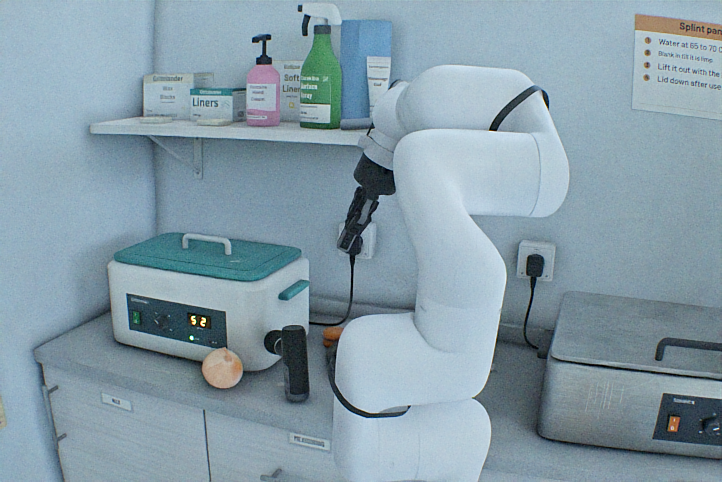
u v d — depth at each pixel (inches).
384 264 65.67
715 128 52.21
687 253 55.60
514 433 46.13
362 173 43.48
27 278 55.67
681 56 51.71
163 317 55.21
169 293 54.67
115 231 67.07
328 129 54.17
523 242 59.39
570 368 42.82
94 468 58.46
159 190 72.50
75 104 58.79
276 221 68.49
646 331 46.73
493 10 56.41
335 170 65.04
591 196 57.50
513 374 55.40
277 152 66.63
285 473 50.49
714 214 53.95
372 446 27.43
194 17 66.15
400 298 65.96
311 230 67.41
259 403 49.75
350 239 45.91
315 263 68.14
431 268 25.08
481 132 26.06
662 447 41.79
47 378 57.59
